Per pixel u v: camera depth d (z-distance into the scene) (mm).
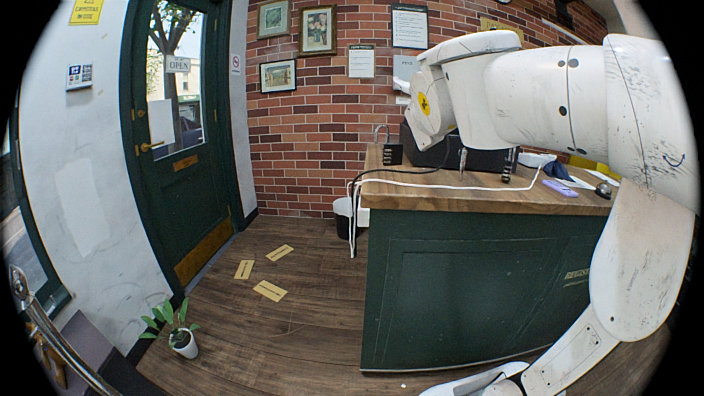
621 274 115
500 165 619
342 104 1904
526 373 277
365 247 1884
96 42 363
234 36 1508
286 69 1791
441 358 728
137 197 859
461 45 130
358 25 1602
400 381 831
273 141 2089
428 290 580
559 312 607
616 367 374
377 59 1717
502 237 508
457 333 655
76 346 246
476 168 633
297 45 1712
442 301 594
